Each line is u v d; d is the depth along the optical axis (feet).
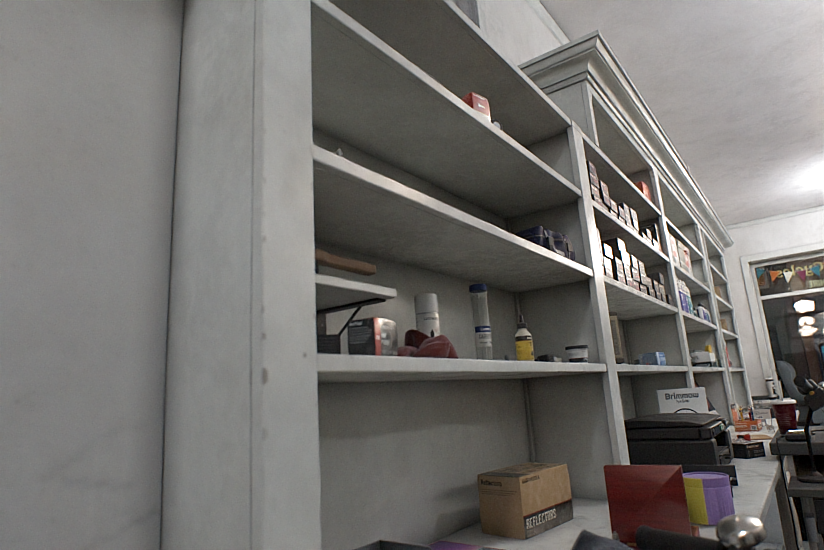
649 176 8.829
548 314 5.393
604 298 5.168
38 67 2.033
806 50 9.831
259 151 2.044
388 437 3.624
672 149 8.962
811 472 5.755
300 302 2.038
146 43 2.432
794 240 19.689
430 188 4.673
